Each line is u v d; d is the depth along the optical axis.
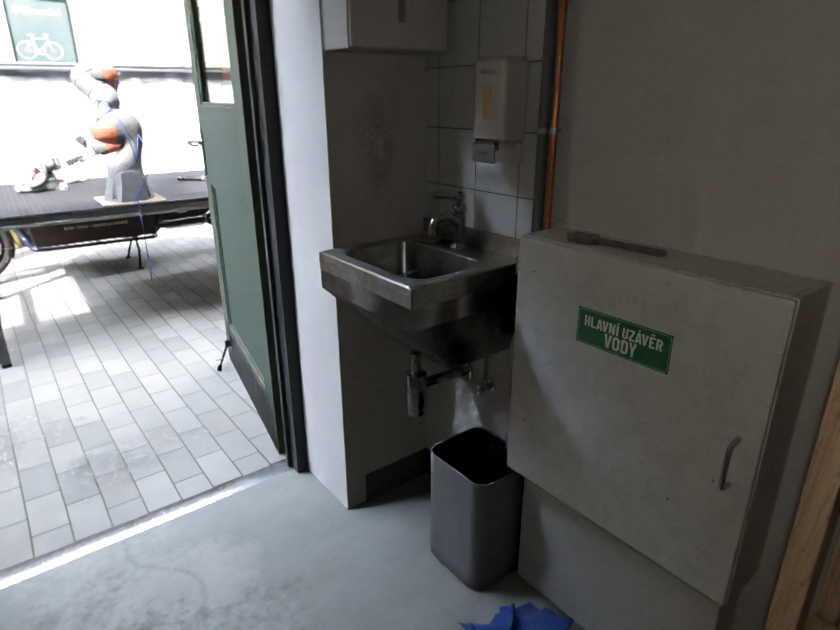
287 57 1.497
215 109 2.073
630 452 1.120
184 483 1.949
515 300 1.412
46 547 1.674
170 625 1.424
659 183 1.099
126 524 1.757
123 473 2.003
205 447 2.150
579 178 1.241
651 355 1.036
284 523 1.764
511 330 1.480
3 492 1.909
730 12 0.939
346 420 1.717
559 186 1.288
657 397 1.045
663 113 1.064
